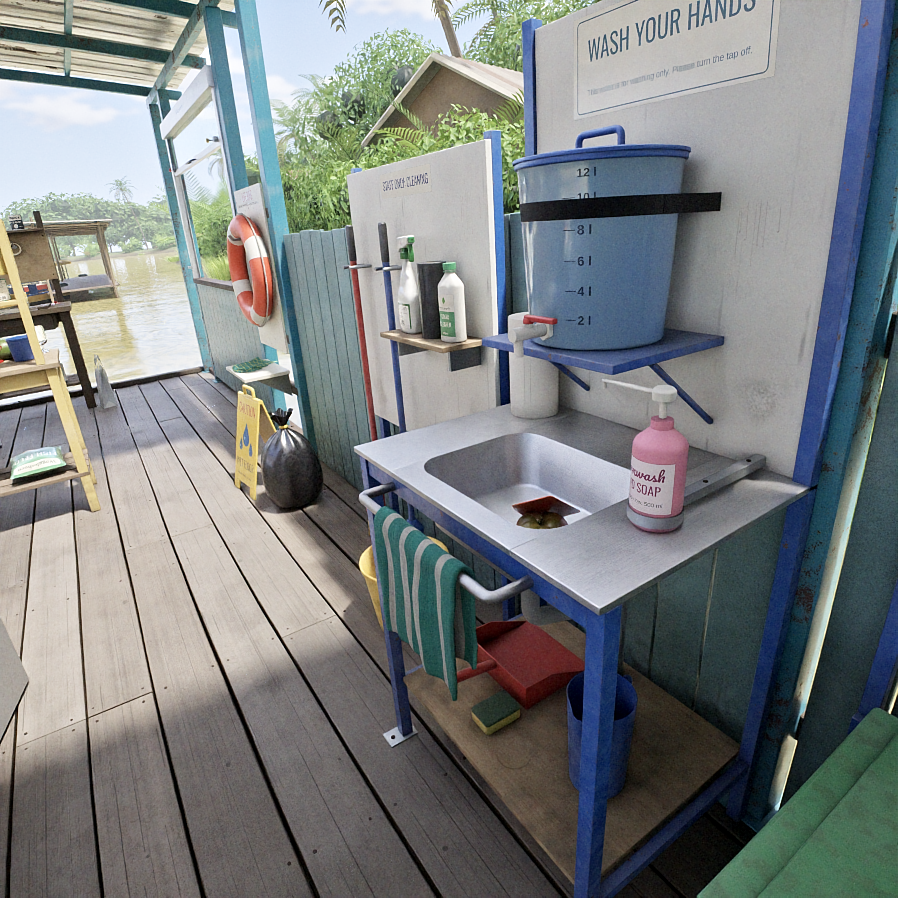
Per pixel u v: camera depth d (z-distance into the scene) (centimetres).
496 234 139.7
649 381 110.7
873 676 89.0
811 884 55.9
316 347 286.6
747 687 118.0
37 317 438.8
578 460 109.0
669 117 92.5
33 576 232.7
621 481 100.8
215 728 154.2
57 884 115.6
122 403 483.3
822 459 88.2
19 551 253.5
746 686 118.1
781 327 86.6
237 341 416.6
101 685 171.5
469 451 114.8
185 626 196.6
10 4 327.8
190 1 330.1
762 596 109.6
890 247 75.0
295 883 114.7
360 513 266.9
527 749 118.9
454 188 145.2
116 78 478.3
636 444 77.2
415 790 133.2
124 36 384.3
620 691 108.4
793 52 74.6
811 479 88.0
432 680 139.3
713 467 97.5
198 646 186.5
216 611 203.6
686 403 104.9
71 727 156.4
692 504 86.0
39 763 145.2
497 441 118.2
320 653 179.9
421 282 150.7
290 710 158.8
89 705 164.0
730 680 121.4
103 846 123.6
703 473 95.6
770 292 86.6
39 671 178.7
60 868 118.9
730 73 82.4
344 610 199.5
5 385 252.2
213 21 291.9
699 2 83.0
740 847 114.9
